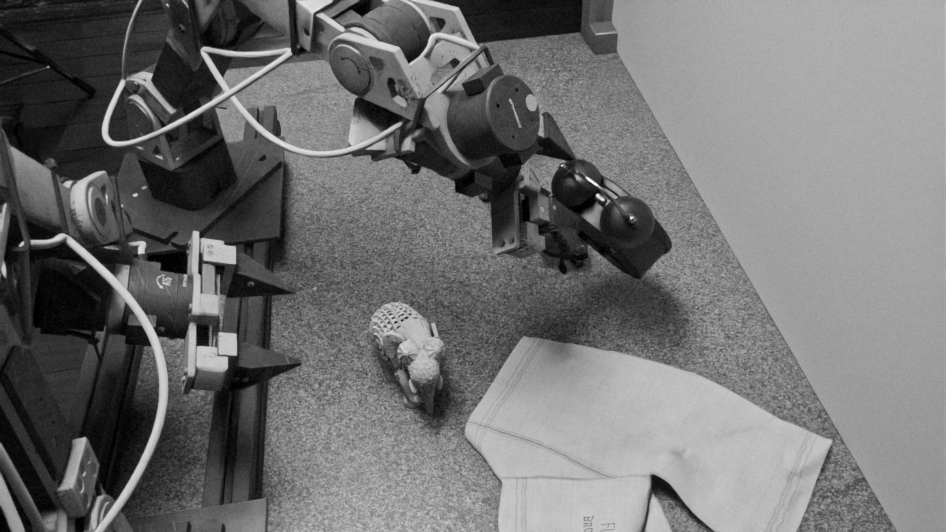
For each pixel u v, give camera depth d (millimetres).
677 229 942
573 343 818
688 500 668
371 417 760
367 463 723
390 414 762
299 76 1239
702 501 674
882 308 634
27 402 426
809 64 695
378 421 757
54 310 596
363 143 613
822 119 686
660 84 1076
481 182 651
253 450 693
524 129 582
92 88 2606
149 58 2778
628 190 999
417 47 603
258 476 700
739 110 845
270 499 700
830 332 718
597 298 864
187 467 728
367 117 629
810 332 755
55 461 447
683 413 747
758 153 814
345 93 1197
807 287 749
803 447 710
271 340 837
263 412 755
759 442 721
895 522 656
